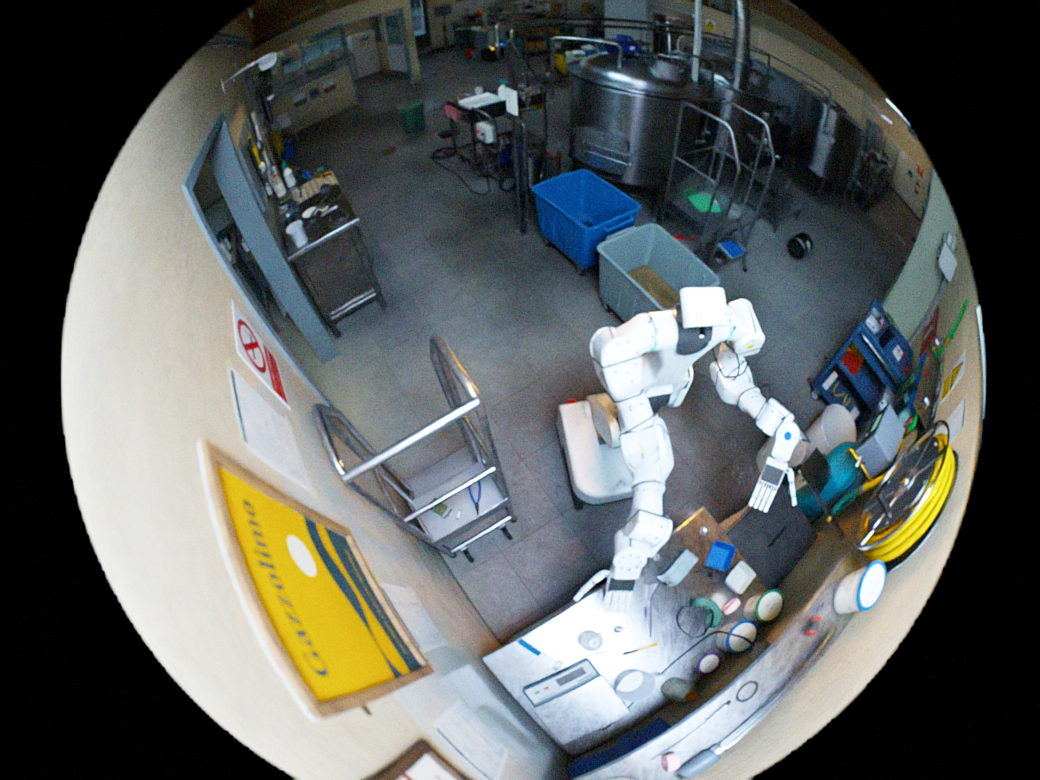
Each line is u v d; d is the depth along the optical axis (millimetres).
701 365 2769
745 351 1163
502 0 7143
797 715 363
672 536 1363
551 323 2994
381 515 1409
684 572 1181
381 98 5999
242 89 2009
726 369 1335
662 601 1239
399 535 1489
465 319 3045
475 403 1051
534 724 1053
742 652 981
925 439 663
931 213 1291
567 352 2863
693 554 1217
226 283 850
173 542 251
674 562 1309
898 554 509
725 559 1289
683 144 2795
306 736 204
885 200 4578
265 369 933
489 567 2160
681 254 2638
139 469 245
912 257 1849
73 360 130
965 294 757
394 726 393
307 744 188
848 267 3351
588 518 2285
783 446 1075
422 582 1324
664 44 5989
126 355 282
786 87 3846
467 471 2006
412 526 1466
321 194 2606
